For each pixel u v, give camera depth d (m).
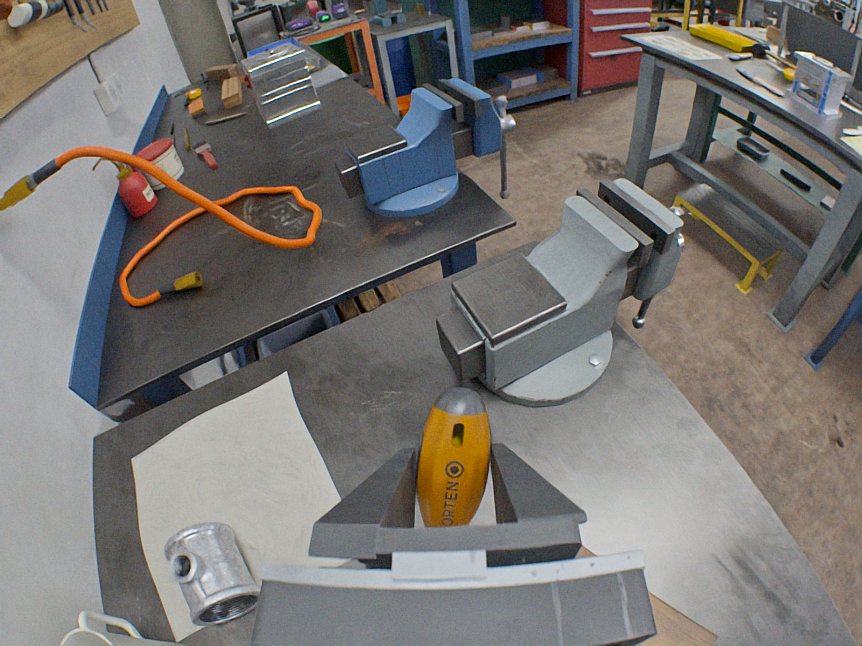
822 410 1.095
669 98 2.705
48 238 0.502
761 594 0.256
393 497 0.129
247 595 0.321
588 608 0.080
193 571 0.273
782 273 1.510
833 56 1.059
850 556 0.751
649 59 1.415
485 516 0.362
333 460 0.417
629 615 0.077
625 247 0.348
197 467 0.425
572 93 2.682
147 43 1.430
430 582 0.090
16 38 0.376
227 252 0.675
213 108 1.254
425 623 0.082
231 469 0.420
